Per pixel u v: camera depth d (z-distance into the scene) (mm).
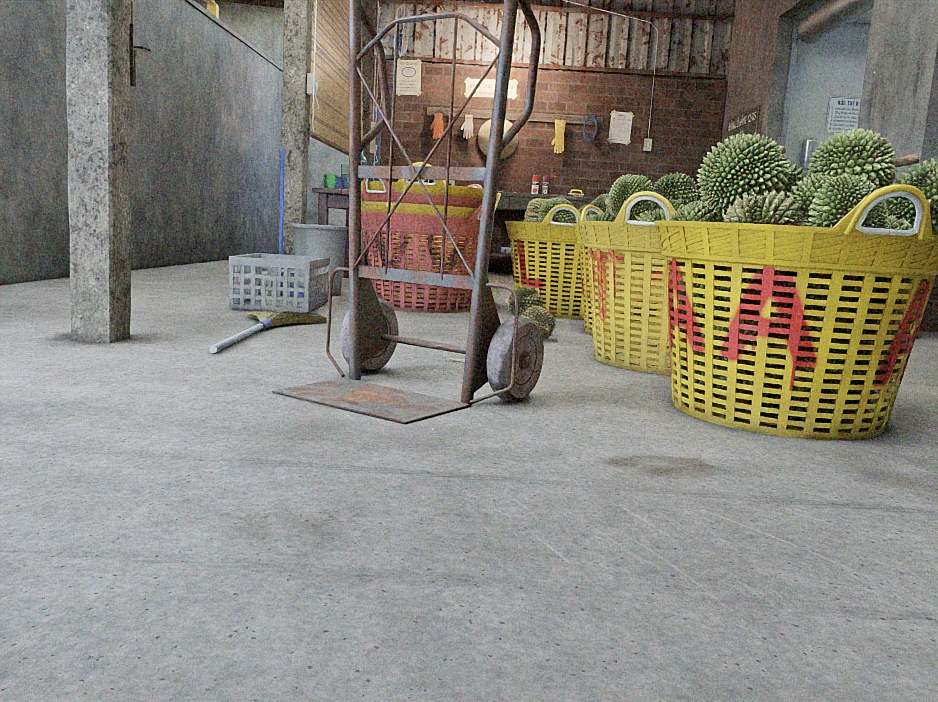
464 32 7870
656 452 1644
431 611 907
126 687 727
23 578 924
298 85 4715
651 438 1757
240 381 2081
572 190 7633
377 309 2238
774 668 831
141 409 1729
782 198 1801
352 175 2101
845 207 1702
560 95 7859
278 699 724
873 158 1928
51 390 1851
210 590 924
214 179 6922
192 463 1383
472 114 7848
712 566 1083
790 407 1906
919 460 1713
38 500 1167
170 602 890
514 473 1441
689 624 915
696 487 1426
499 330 1966
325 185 5038
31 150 4211
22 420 1585
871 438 1888
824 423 1830
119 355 2336
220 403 1829
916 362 3284
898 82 4378
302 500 1236
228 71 7089
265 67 8157
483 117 7900
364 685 754
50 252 4455
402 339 2224
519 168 7979
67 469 1311
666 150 7900
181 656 784
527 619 902
